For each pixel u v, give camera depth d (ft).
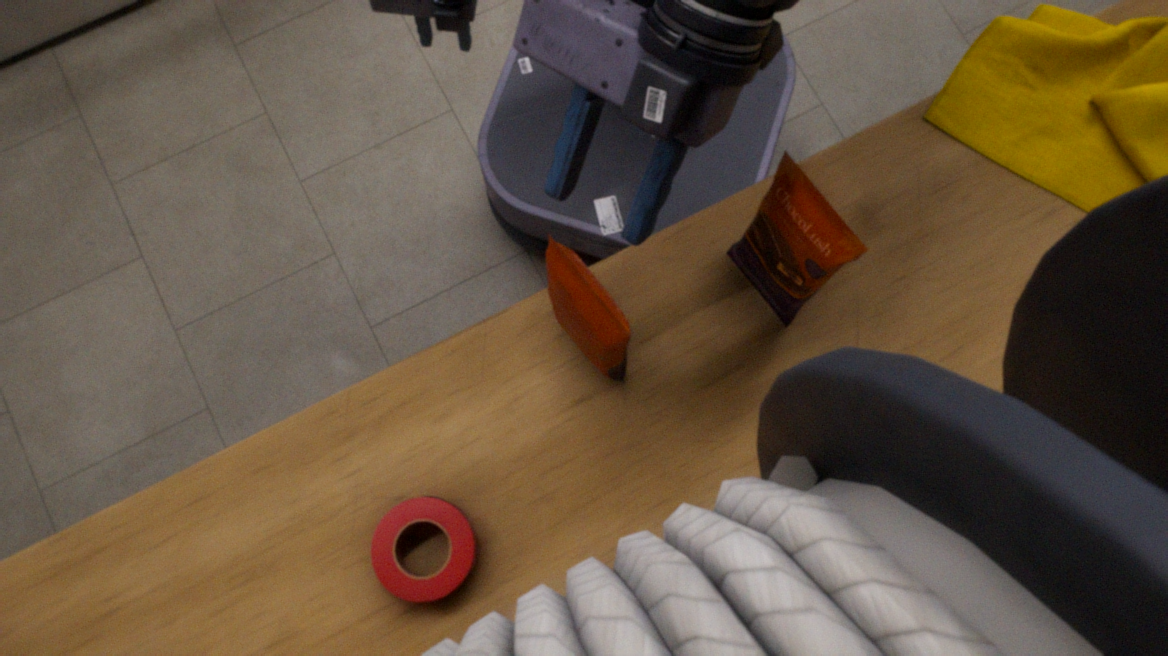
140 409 5.305
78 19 5.697
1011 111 2.578
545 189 1.982
